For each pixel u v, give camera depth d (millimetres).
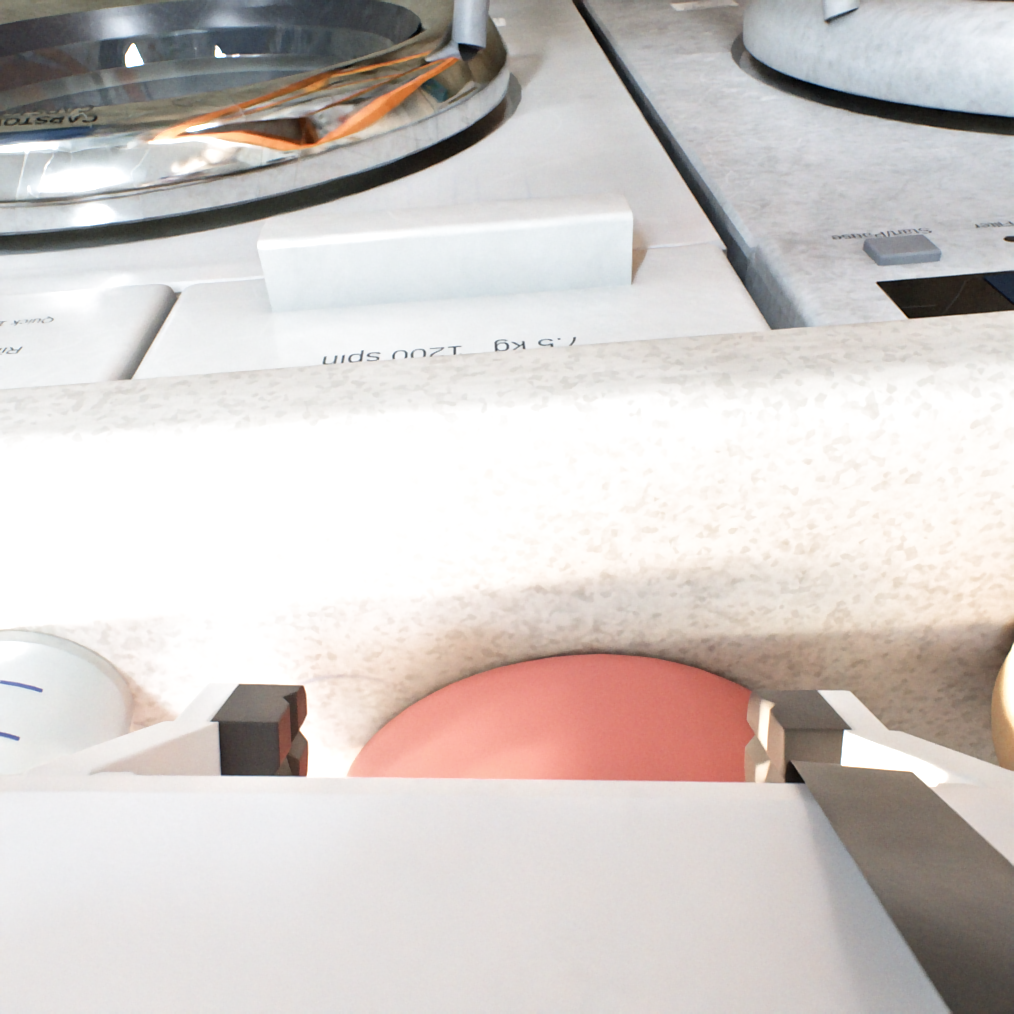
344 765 266
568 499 209
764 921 68
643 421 200
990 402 199
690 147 457
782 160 430
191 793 85
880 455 205
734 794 87
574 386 205
